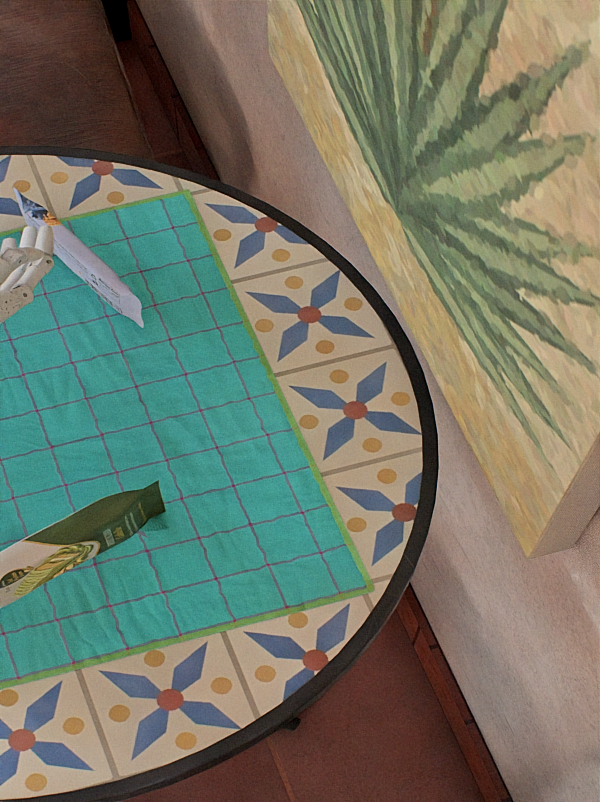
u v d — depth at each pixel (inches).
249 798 72.73
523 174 34.84
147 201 53.92
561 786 59.23
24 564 44.86
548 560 49.81
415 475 49.22
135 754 45.12
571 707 53.64
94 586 47.44
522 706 60.64
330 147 51.14
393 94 42.19
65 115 68.74
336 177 51.84
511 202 36.26
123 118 68.79
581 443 37.68
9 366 50.92
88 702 45.82
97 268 50.22
